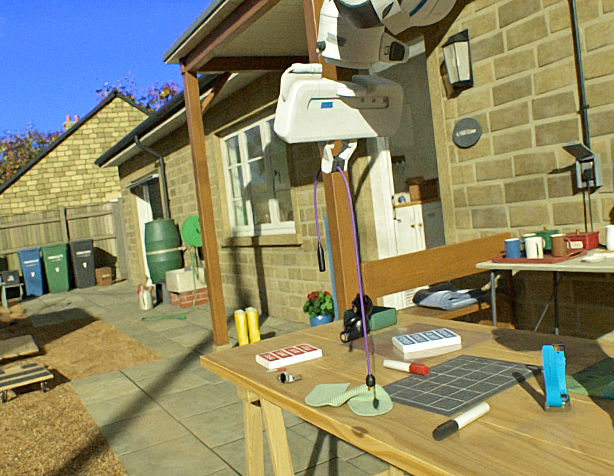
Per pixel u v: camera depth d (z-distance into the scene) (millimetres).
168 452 3232
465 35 3767
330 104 799
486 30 3639
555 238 2894
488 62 3660
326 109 799
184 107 7633
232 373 1519
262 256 6967
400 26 692
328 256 5651
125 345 6437
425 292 3682
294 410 1223
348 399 1165
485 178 3800
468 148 3900
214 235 4919
